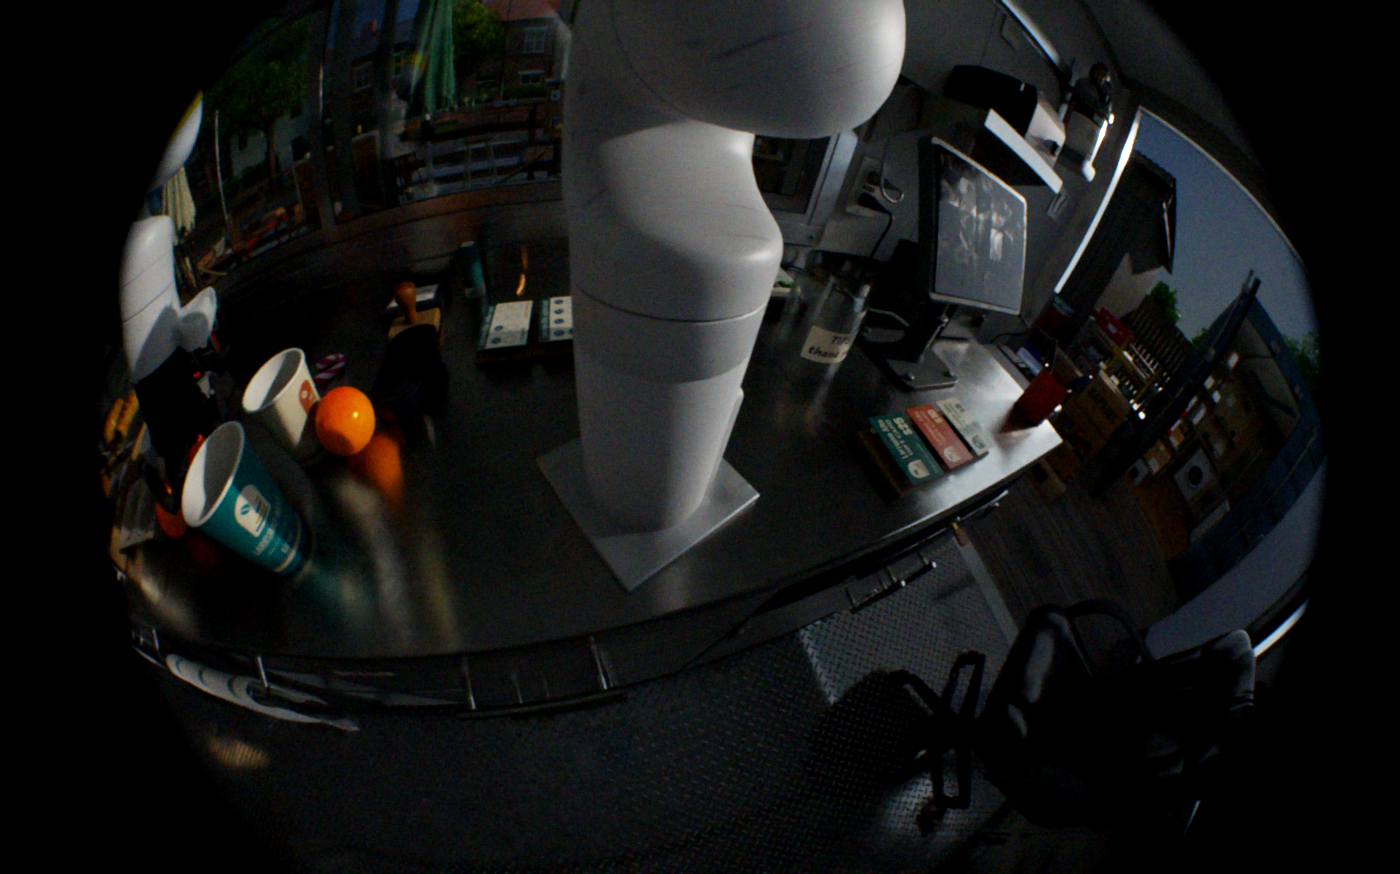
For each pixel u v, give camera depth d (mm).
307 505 200
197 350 166
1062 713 508
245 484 112
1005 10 215
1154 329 3414
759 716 910
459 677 249
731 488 299
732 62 60
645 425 175
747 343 164
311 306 328
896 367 473
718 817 685
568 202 123
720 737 854
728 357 159
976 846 539
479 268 397
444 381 321
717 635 427
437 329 356
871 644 1104
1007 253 366
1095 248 2122
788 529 296
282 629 130
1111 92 304
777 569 272
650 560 248
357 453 247
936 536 488
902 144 488
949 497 352
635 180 120
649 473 205
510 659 222
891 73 69
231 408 209
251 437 206
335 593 171
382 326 355
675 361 148
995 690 586
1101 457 2350
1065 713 508
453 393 314
